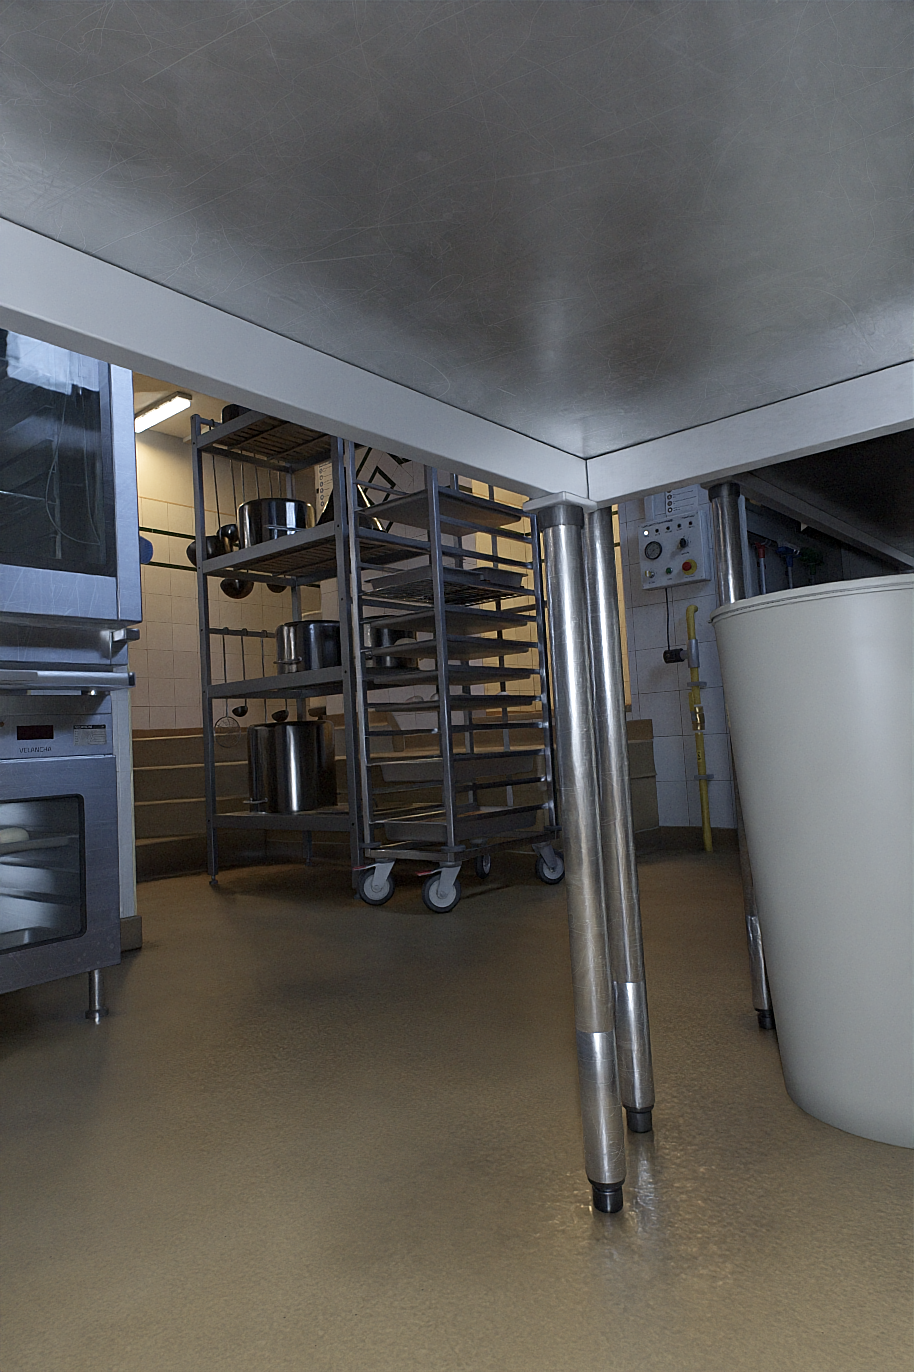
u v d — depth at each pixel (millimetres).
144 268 584
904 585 1034
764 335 736
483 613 2822
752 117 476
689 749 3755
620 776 1143
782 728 1123
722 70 441
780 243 599
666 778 3823
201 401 5728
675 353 759
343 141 474
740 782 1236
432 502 2643
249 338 658
